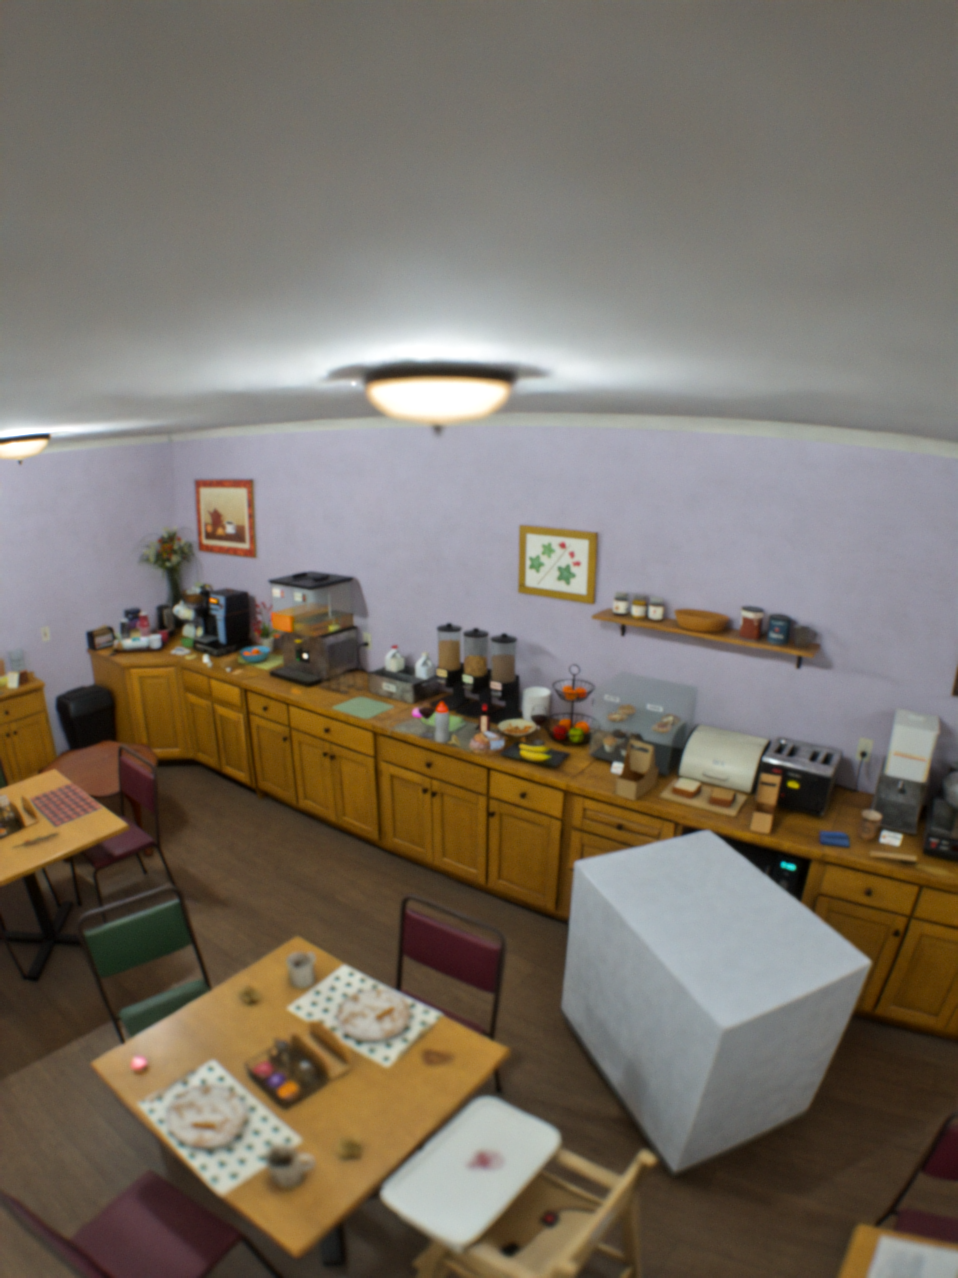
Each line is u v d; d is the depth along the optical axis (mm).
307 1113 1644
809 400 1633
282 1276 1633
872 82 176
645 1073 2177
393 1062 1857
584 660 3838
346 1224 1887
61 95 179
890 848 2621
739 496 3144
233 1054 1826
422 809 3915
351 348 1058
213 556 5512
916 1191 1808
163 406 2099
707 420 3083
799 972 1950
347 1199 1382
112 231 362
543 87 223
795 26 152
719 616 3311
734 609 3298
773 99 209
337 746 4177
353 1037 1944
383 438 4232
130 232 371
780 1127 2250
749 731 3399
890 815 2840
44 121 196
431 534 4207
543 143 283
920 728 2642
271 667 4832
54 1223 1632
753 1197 1947
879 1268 1061
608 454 3460
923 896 2442
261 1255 1553
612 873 2535
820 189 298
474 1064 1861
